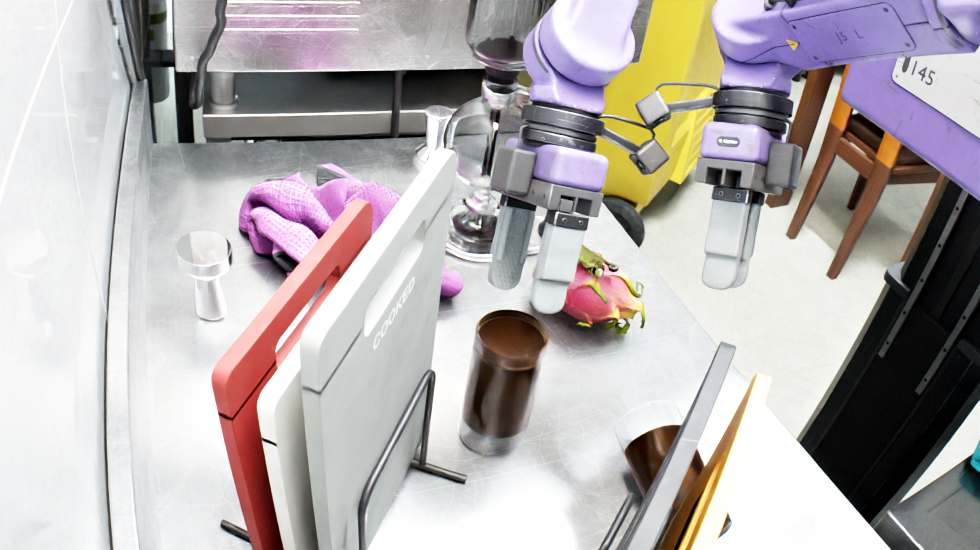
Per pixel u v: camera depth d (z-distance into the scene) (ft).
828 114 11.231
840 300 6.919
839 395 3.250
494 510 1.731
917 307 2.887
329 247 1.460
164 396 1.842
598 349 2.433
